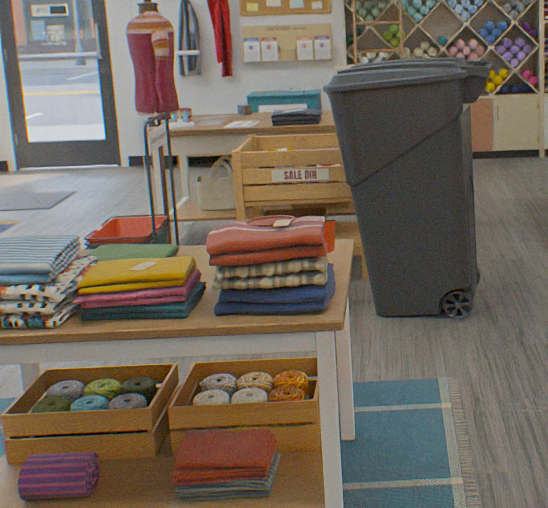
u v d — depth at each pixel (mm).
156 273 2158
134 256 2606
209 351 2161
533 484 2614
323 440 2211
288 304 2160
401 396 3210
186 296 2184
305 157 4440
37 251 2232
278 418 2516
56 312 2145
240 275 2138
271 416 2514
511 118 7779
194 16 7804
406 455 2793
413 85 3708
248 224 2301
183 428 2622
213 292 2356
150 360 3620
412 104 3730
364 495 2575
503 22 7671
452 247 3882
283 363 2815
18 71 7888
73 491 2295
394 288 3974
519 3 7675
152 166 7896
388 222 3897
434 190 3827
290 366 2818
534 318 3957
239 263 2129
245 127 5115
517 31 7978
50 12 7796
